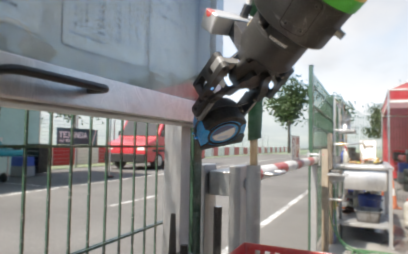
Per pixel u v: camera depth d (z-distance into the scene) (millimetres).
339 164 4418
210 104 474
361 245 4008
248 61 438
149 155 14338
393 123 12439
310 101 3469
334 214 3905
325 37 392
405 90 8362
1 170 11182
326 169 3566
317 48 404
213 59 428
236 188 1162
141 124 15698
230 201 1168
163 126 15319
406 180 8953
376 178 4008
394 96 8449
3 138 11236
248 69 448
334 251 3761
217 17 456
